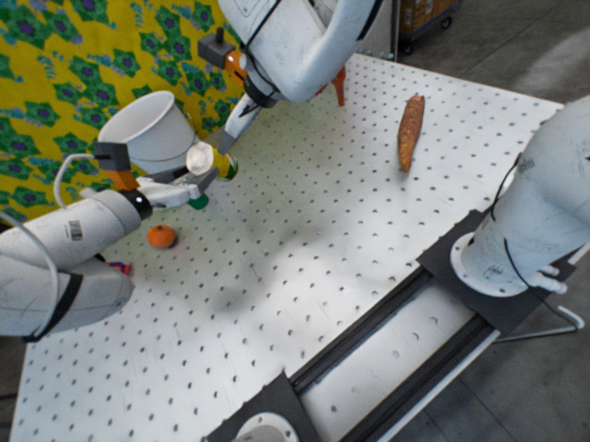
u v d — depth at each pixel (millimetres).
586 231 239
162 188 396
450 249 448
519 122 599
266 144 878
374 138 730
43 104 709
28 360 656
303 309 505
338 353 415
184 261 683
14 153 740
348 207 614
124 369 554
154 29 742
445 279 423
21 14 592
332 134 795
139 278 699
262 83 324
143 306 638
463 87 729
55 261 272
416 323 430
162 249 738
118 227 333
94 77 734
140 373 537
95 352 604
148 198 375
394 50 2275
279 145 850
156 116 834
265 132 924
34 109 705
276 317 513
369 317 435
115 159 329
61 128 765
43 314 244
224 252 669
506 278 352
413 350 410
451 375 378
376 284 488
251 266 614
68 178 858
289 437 360
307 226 620
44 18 615
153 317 609
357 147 725
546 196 224
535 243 262
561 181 198
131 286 352
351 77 955
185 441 438
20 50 625
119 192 355
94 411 521
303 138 831
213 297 588
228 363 491
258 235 653
